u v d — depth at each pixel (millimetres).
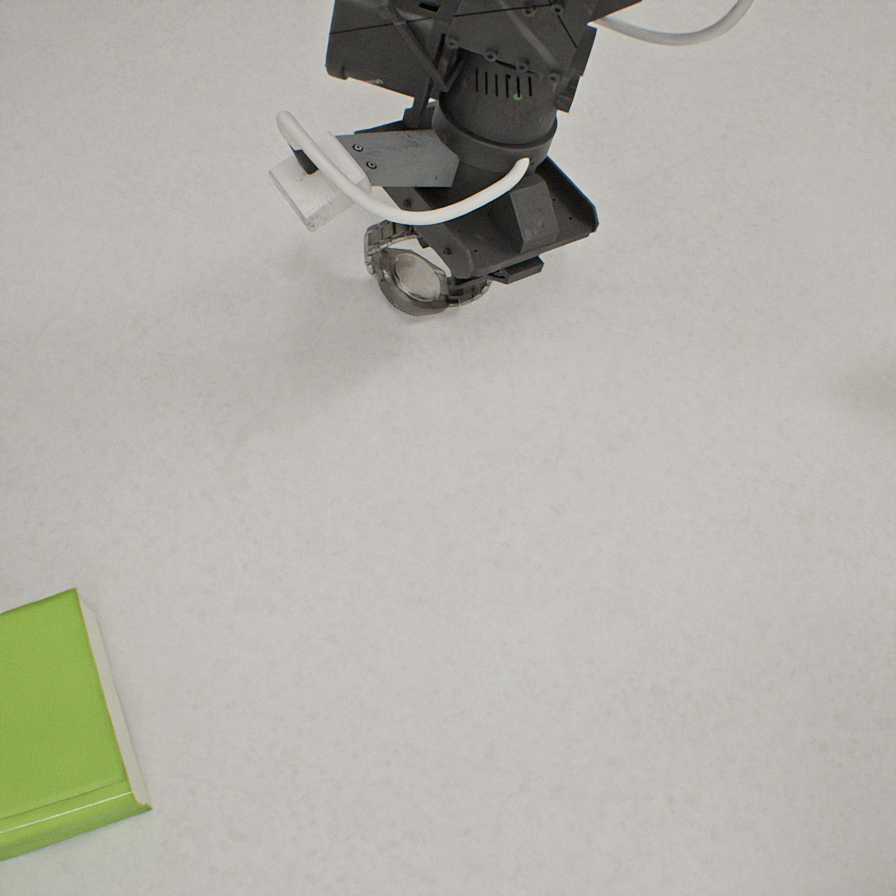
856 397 641
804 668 555
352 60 513
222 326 667
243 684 553
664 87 779
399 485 611
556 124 556
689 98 774
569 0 442
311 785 527
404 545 593
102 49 810
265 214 714
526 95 511
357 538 595
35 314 674
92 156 746
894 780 522
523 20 458
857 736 535
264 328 666
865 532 595
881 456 620
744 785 524
